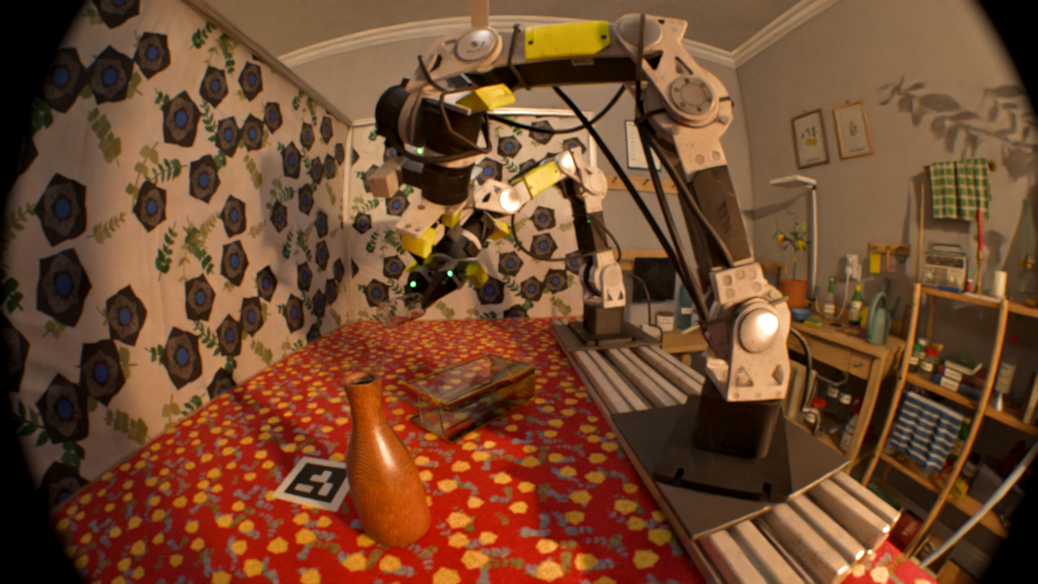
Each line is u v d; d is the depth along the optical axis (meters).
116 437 0.148
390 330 0.964
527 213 1.086
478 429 0.420
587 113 1.037
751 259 0.234
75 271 0.109
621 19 0.217
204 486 0.198
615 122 1.833
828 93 1.065
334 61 1.621
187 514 0.148
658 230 0.261
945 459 0.321
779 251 1.739
